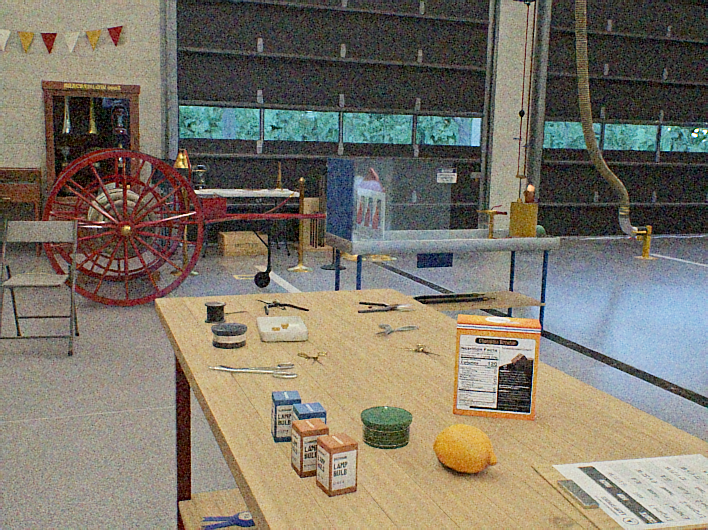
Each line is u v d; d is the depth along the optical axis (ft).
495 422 4.605
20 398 12.956
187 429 7.837
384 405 4.847
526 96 35.656
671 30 37.613
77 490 9.682
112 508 9.243
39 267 25.506
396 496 3.608
